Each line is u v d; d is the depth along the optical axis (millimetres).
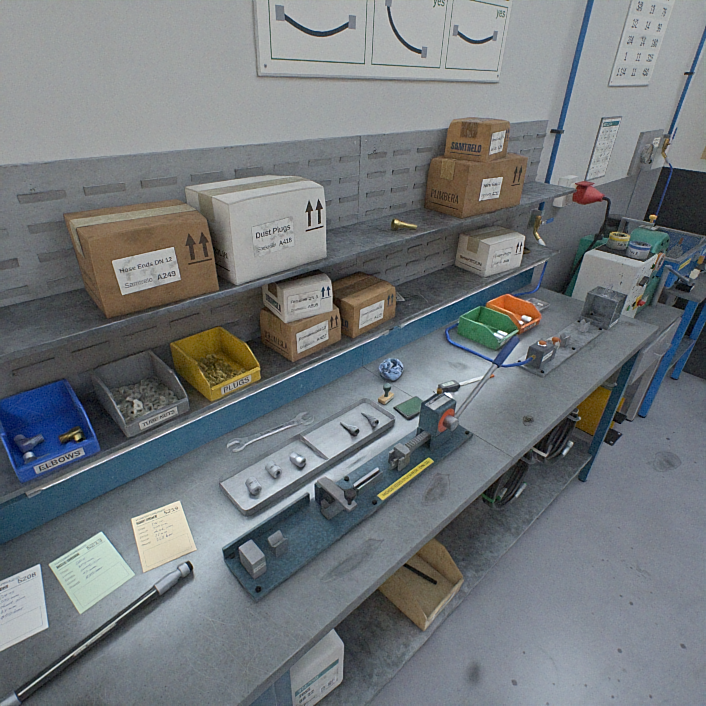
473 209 1367
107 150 823
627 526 2131
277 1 913
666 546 2045
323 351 1155
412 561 1739
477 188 1338
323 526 1007
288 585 902
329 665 1275
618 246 2111
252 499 1077
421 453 1208
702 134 2763
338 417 1339
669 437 2669
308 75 1022
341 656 1300
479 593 1836
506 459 1214
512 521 1913
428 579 1667
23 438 831
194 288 839
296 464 1160
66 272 843
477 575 1703
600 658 1643
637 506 2232
